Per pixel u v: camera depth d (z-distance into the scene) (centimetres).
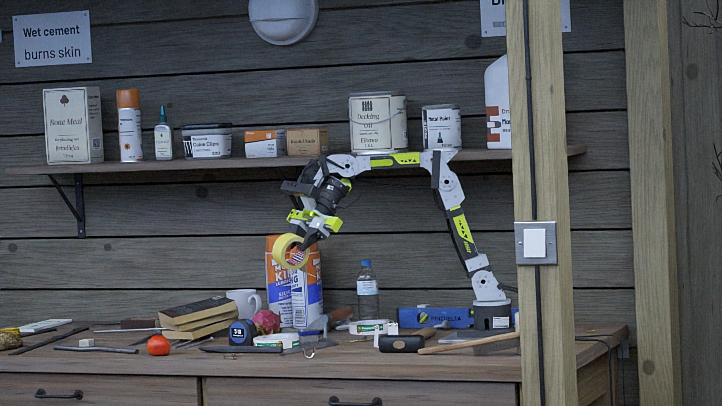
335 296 480.0
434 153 430.2
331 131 476.4
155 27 494.7
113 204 504.8
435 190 437.7
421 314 463.9
